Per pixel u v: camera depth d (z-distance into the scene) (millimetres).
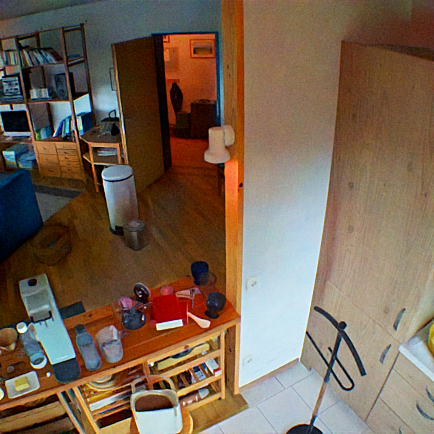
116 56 4069
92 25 4788
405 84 1332
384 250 1697
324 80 1639
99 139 4930
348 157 1754
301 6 1405
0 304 3312
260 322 2241
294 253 2090
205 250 3987
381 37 1683
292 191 1861
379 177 1611
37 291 1497
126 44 4171
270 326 2314
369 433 2143
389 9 1624
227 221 1862
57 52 5150
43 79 5309
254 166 1675
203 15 4342
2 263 3870
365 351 1987
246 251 1897
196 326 1962
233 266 1943
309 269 2232
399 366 1754
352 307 2012
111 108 5399
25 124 5440
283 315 2326
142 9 4497
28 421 1763
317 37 1513
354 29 1583
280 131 1654
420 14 1656
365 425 2201
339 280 2061
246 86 1469
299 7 1403
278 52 1462
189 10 4353
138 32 4682
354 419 2254
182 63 6495
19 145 5894
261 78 1483
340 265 2022
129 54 4270
